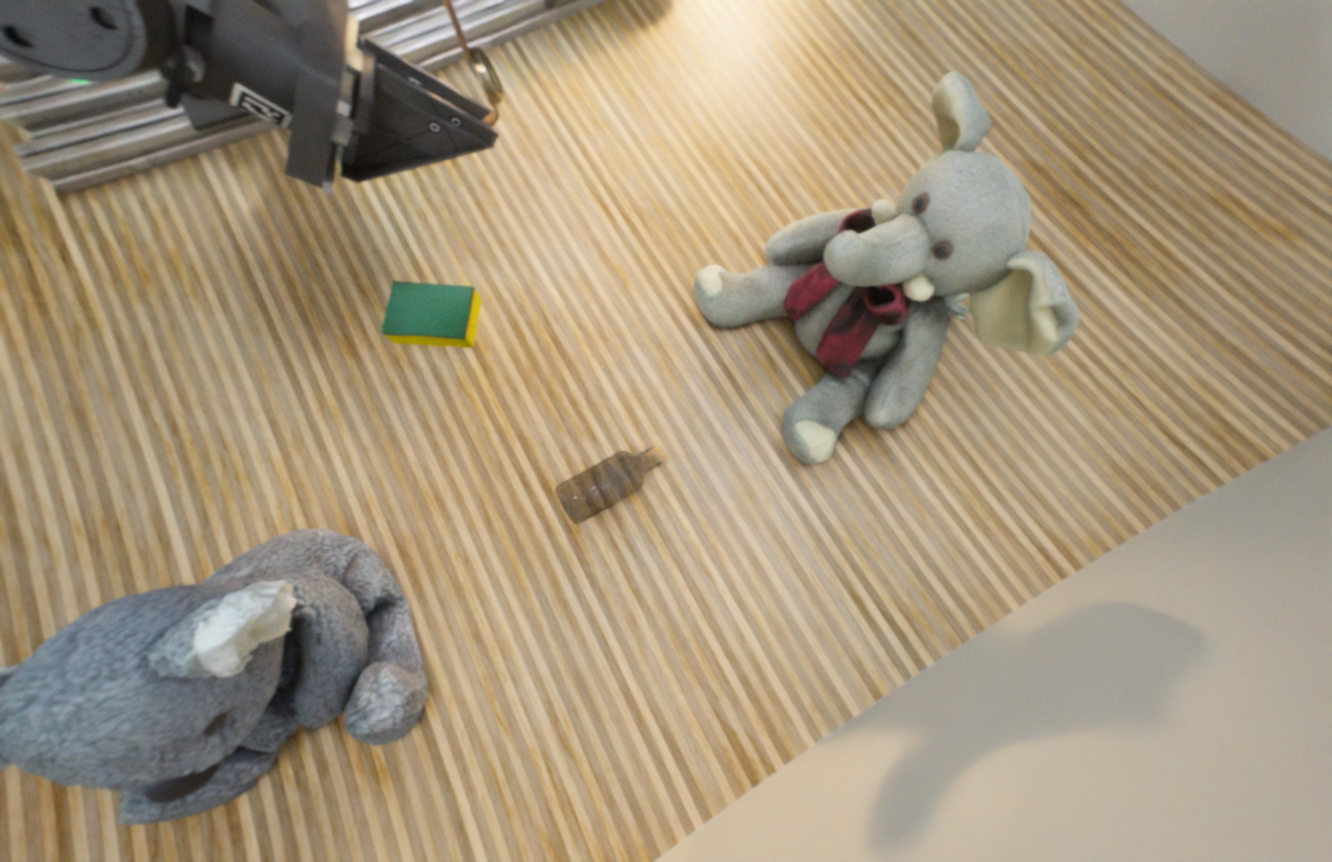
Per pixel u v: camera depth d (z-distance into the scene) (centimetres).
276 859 39.8
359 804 40.5
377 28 62.7
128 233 55.8
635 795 40.4
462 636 43.8
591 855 39.4
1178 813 20.9
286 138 59.6
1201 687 26.1
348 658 38.1
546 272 54.5
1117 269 53.8
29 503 47.7
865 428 49.0
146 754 27.8
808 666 42.9
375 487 47.7
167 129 56.0
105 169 56.7
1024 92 60.7
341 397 50.4
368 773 41.1
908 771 31.4
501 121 60.4
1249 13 56.9
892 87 61.4
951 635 43.6
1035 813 24.0
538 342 52.0
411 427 49.4
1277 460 47.0
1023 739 28.7
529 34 64.3
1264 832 19.1
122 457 48.8
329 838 40.0
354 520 46.8
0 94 56.7
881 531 46.1
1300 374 50.2
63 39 23.4
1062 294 32.6
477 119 36.1
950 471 47.7
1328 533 33.3
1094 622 36.0
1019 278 36.4
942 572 45.1
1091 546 45.7
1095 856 20.9
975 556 45.5
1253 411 49.2
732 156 58.8
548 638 43.7
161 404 50.3
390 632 42.0
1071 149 58.3
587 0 64.6
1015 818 24.3
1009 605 44.3
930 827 26.4
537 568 45.4
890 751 34.4
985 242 34.5
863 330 42.3
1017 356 51.1
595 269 54.6
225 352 51.9
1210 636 29.2
